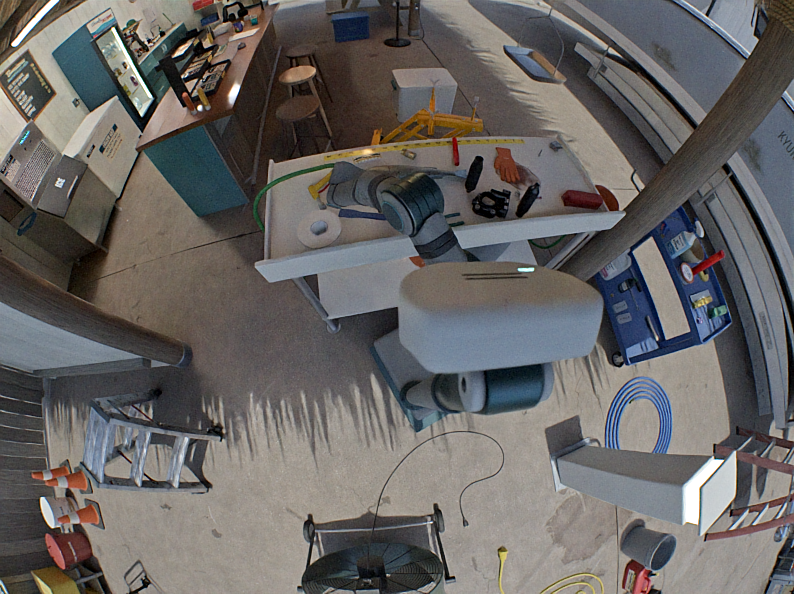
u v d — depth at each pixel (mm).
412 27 3399
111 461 954
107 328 980
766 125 719
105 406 909
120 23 1803
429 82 2224
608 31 2031
